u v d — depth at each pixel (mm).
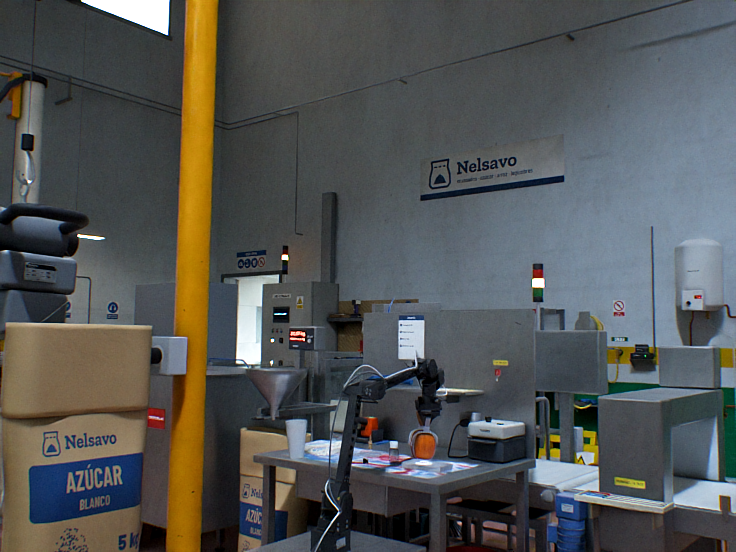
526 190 6813
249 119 9249
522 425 3020
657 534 2774
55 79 7688
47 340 1166
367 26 8250
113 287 8439
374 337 3606
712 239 5739
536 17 6886
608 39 6414
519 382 3086
